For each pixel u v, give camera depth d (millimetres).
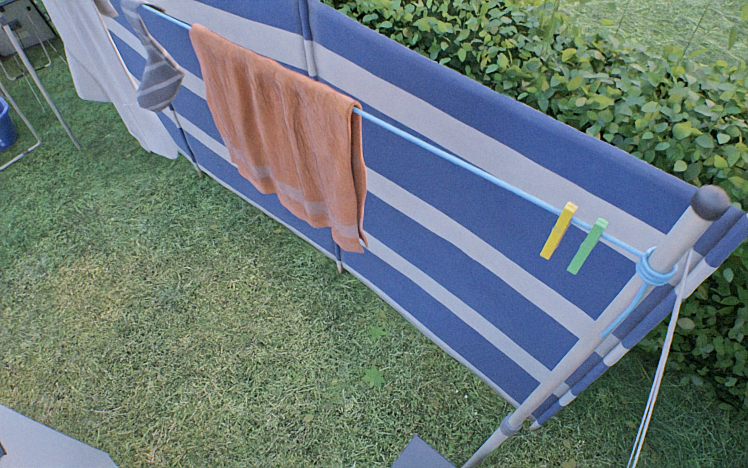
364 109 1160
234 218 2226
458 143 999
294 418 1638
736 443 1512
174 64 841
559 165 827
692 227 320
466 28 1516
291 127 620
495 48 1314
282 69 573
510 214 1016
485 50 1327
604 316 453
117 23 1923
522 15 1364
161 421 1624
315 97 550
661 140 1074
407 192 1265
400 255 1532
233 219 2206
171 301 1940
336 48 1075
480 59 1340
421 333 1838
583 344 502
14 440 890
